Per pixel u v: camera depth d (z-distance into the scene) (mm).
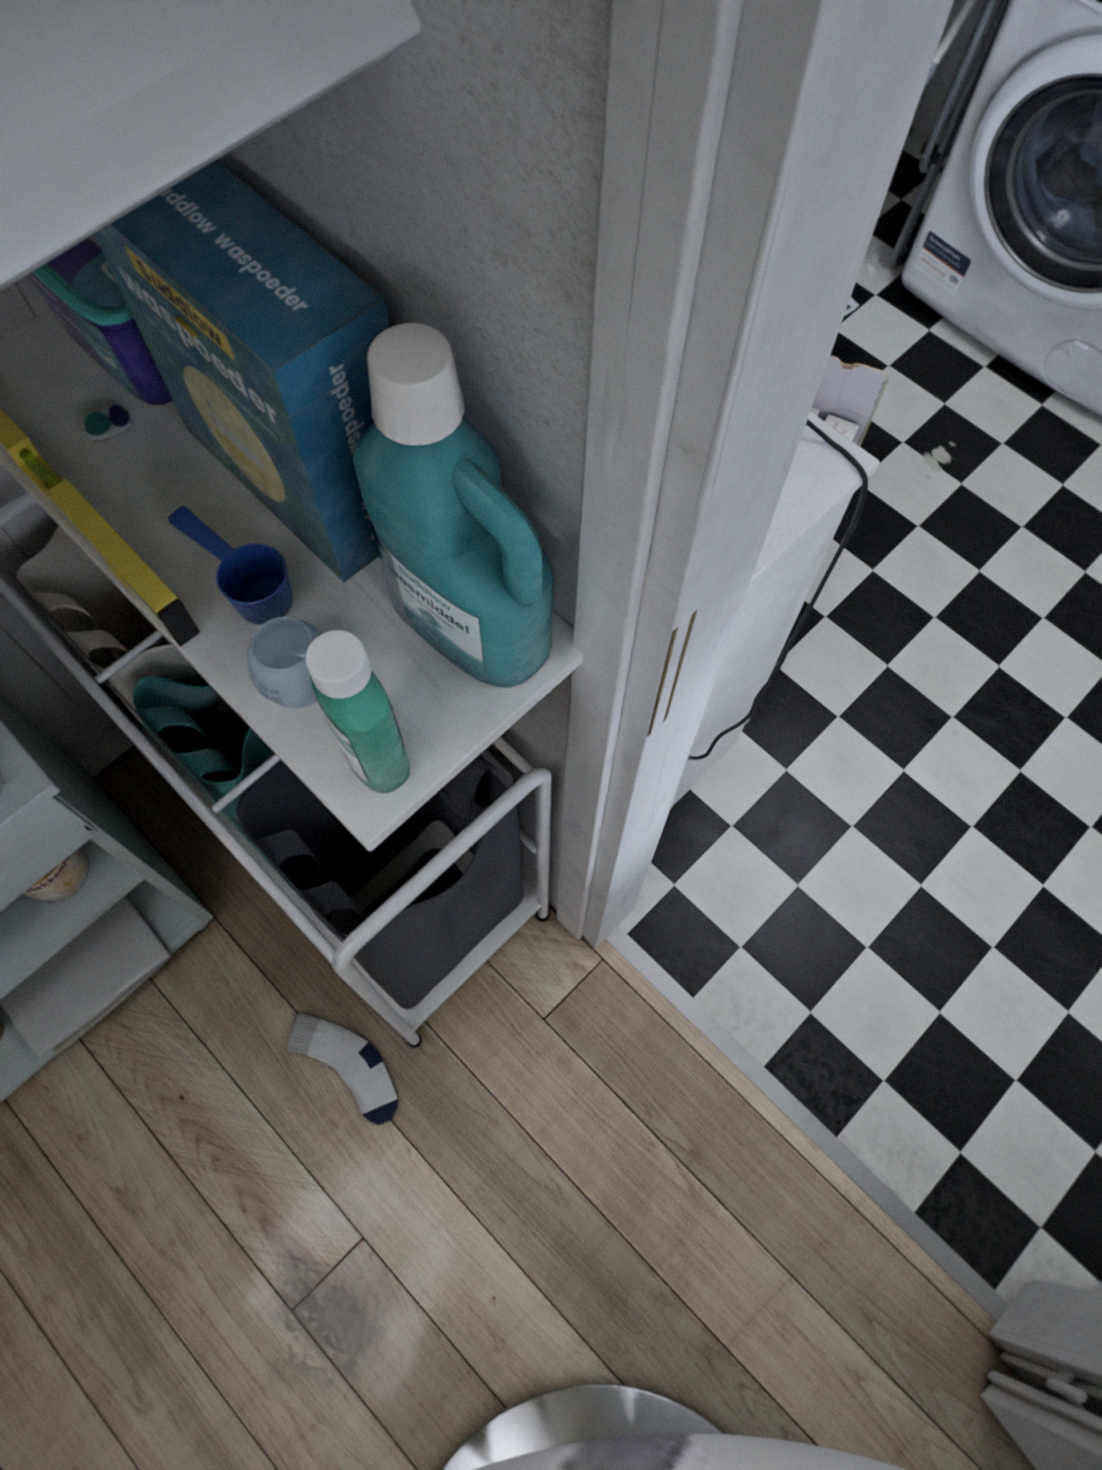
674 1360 1480
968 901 1764
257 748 1245
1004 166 1919
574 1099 1629
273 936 1736
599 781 1032
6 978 1340
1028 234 1982
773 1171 1585
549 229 512
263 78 448
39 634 1231
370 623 843
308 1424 1445
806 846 1804
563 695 977
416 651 832
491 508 645
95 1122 1611
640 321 487
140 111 426
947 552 2062
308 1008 1687
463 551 699
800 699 1924
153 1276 1522
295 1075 1642
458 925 1429
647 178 420
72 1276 1521
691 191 408
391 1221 1555
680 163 401
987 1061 1654
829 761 1872
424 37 483
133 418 931
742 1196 1570
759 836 1812
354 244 676
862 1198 1570
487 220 547
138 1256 1533
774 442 596
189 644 834
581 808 1151
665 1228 1552
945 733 1896
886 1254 1537
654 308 473
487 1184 1577
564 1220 1557
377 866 1665
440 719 807
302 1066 1648
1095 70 1676
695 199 410
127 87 421
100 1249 1536
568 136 457
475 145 510
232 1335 1490
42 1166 1584
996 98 1835
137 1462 1424
